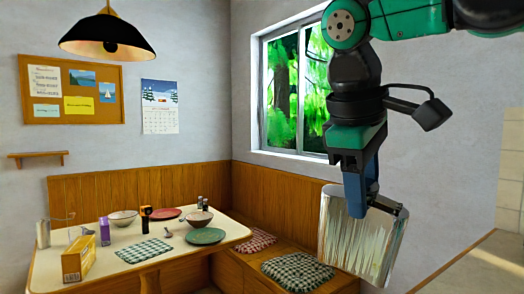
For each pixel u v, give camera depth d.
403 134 1.362
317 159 1.900
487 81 1.085
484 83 1.093
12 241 1.805
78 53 1.340
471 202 1.153
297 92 2.075
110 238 1.378
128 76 2.129
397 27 0.205
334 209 0.318
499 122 1.063
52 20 1.831
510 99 1.033
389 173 1.434
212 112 2.575
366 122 0.247
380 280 0.330
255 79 2.418
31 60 1.778
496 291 0.679
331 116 0.267
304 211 1.934
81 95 1.953
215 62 2.550
